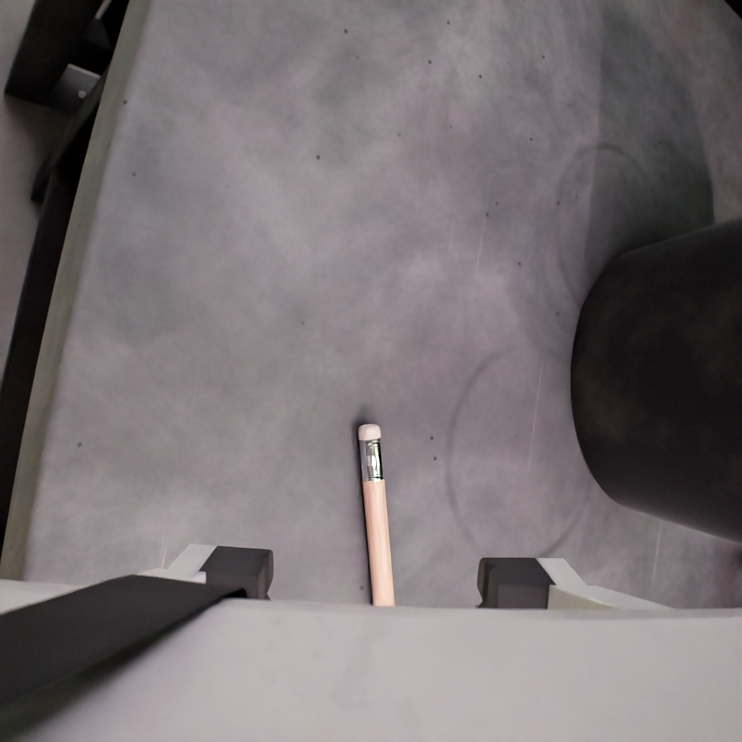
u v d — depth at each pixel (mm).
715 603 367
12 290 732
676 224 339
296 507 212
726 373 221
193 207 192
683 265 254
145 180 184
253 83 203
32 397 199
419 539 240
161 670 53
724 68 377
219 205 197
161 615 57
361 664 56
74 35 585
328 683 52
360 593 226
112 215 179
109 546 178
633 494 281
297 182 212
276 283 208
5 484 595
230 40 198
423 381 241
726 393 221
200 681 51
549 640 61
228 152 198
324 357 218
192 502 192
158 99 186
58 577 171
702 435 232
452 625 64
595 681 53
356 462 225
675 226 338
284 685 52
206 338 195
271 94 206
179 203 190
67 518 172
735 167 380
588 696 51
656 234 328
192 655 56
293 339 211
